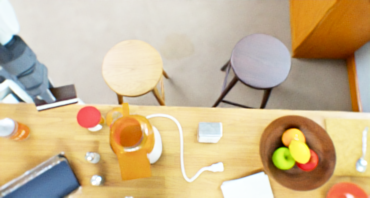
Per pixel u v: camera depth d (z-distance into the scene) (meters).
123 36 2.387
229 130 1.242
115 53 1.635
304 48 2.191
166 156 1.211
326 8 1.762
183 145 1.223
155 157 1.140
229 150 1.220
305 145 1.222
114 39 2.379
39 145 1.219
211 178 1.189
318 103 2.252
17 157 1.206
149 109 1.263
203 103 2.243
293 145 1.120
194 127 1.244
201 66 2.324
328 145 1.172
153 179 1.186
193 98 2.253
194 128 1.243
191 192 1.175
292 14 2.304
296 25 2.247
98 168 1.196
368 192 1.184
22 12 2.432
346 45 2.137
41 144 1.220
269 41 1.663
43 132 1.233
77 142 1.223
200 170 1.189
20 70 0.862
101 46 2.362
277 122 1.196
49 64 2.316
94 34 2.389
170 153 1.214
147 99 2.248
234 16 2.445
